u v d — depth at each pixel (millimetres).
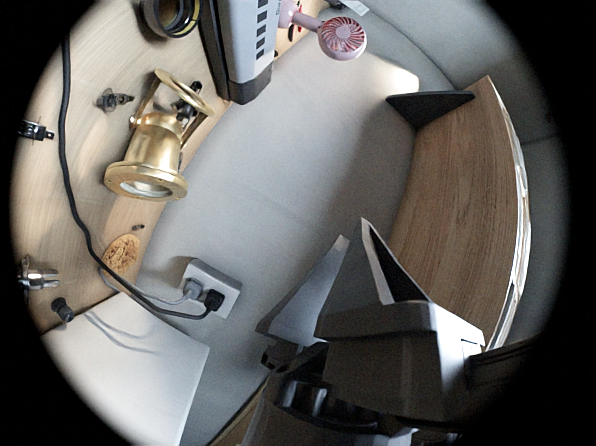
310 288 79
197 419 229
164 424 59
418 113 388
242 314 302
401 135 425
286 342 70
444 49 471
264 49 181
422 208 316
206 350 217
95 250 130
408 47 534
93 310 118
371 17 501
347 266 52
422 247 271
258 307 311
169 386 111
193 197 299
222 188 313
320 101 372
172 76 131
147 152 118
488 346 75
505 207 127
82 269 108
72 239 89
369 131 396
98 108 75
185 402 102
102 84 66
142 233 239
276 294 320
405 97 371
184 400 104
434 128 358
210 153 311
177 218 290
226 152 318
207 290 253
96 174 105
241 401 273
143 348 138
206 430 225
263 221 326
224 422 247
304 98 363
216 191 310
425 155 368
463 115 253
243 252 313
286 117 350
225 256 306
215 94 248
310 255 340
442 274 201
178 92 110
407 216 355
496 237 131
